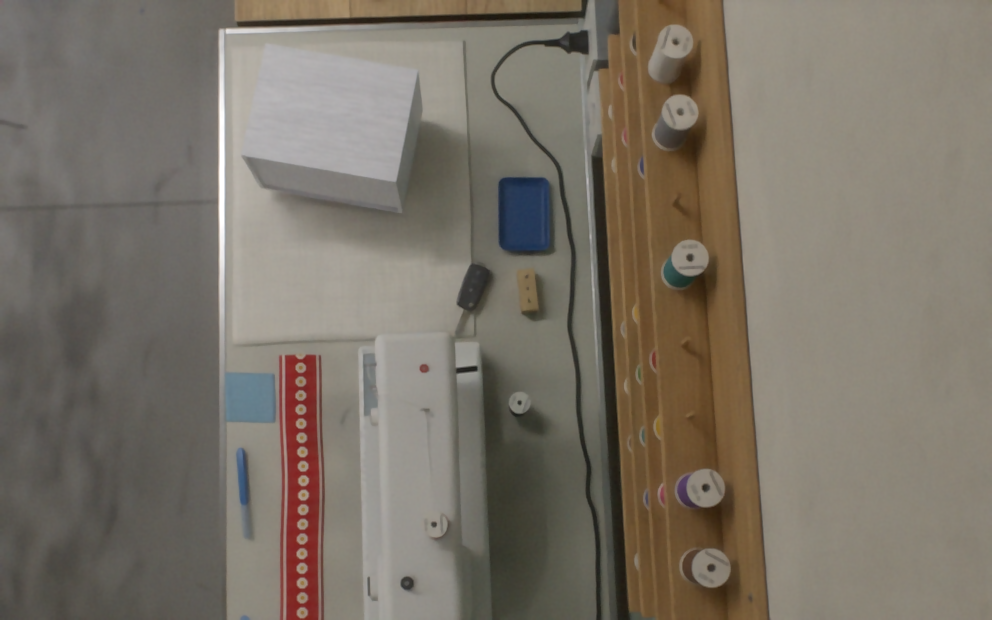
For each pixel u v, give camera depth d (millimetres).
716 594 980
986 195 494
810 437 760
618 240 1312
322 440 1680
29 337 2442
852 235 664
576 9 1814
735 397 923
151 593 2364
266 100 1570
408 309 1711
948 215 533
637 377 1191
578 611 1649
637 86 1147
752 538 889
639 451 1182
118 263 2471
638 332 1116
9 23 2551
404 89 1576
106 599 2360
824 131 708
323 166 1557
